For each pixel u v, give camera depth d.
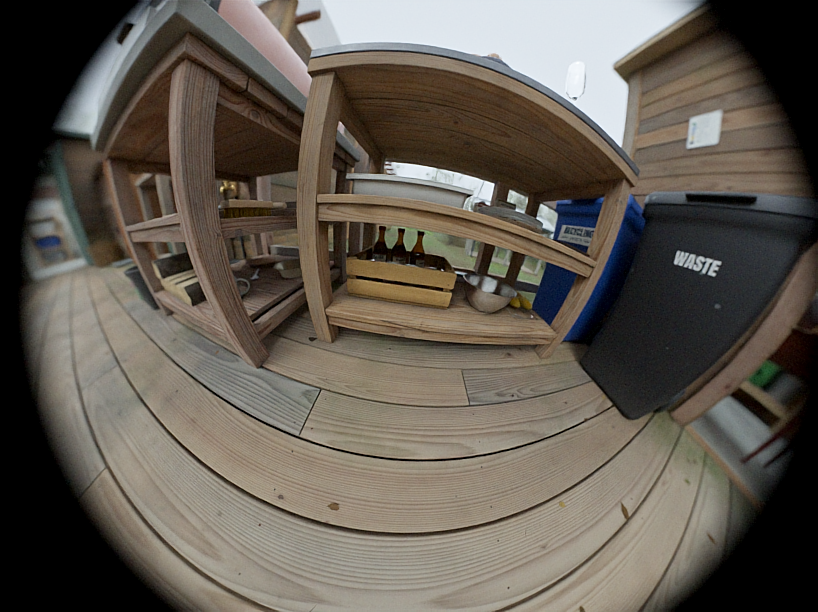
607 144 0.172
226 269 0.199
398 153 0.600
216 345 0.277
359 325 0.454
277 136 0.223
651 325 0.229
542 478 0.165
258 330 0.315
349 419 0.278
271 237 0.939
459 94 0.205
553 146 0.274
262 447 0.146
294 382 0.311
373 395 0.355
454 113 0.277
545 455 0.213
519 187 0.698
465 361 0.530
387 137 0.450
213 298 0.176
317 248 0.338
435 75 0.160
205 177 0.102
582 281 0.413
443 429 0.297
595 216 0.455
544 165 0.391
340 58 0.113
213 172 0.112
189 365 0.174
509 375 0.478
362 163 0.721
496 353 0.586
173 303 0.194
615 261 0.424
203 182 0.102
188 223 0.101
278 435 0.182
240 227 0.220
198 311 0.232
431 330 0.454
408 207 0.302
